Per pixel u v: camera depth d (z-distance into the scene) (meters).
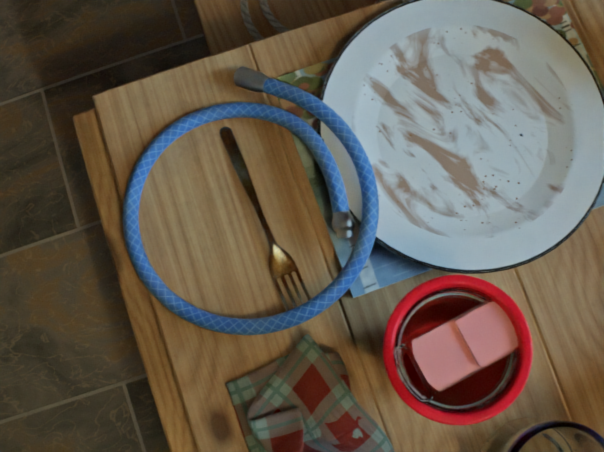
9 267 1.455
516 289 0.672
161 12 1.557
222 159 0.704
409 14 0.702
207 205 0.696
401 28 0.701
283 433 0.638
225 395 0.660
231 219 0.692
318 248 0.685
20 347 1.422
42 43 1.551
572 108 0.682
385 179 0.683
